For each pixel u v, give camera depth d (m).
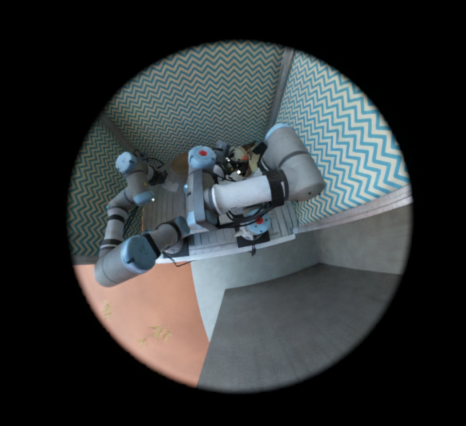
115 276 0.101
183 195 0.628
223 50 0.145
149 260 0.146
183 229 0.348
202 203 0.165
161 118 0.383
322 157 0.315
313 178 0.129
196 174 0.185
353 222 0.725
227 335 0.432
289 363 0.188
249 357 0.264
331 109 0.187
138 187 0.206
